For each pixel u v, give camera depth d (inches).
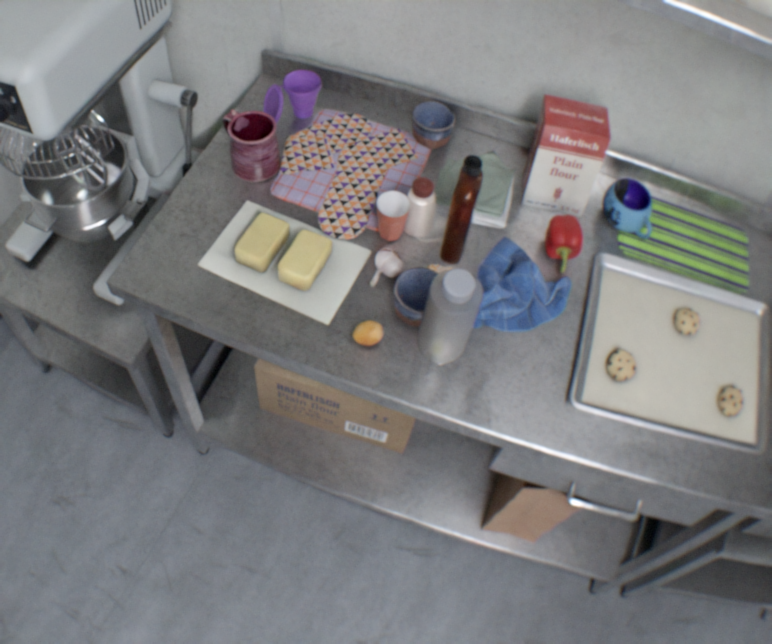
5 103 47.17
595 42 44.32
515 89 51.30
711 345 37.29
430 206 45.64
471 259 45.67
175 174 68.82
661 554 41.29
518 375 39.12
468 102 54.77
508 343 40.79
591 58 45.42
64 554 65.79
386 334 42.55
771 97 37.39
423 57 54.06
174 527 67.56
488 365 39.96
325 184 51.62
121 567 64.54
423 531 63.96
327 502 67.94
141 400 72.23
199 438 68.85
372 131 55.01
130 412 77.94
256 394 69.85
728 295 39.12
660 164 47.70
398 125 55.45
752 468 30.42
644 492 33.59
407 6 51.39
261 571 63.18
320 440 65.43
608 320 40.41
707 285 39.87
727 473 30.85
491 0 47.00
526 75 49.82
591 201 47.74
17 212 71.53
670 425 34.31
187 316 45.13
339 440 65.17
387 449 63.78
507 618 54.98
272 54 59.68
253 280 46.56
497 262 45.06
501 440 36.79
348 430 63.89
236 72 66.31
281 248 47.86
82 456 74.30
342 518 66.41
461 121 54.05
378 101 57.25
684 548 38.41
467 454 62.00
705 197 44.74
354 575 61.63
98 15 49.46
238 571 63.41
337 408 61.13
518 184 49.78
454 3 48.94
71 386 80.94
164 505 69.48
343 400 59.38
